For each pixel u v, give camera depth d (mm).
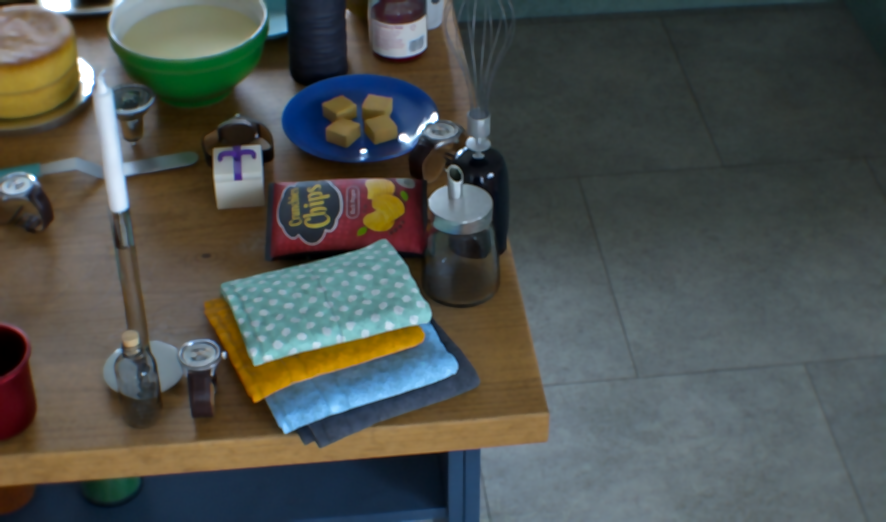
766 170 3479
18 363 1617
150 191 1900
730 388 2977
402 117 1998
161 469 1610
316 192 1823
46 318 1732
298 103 2005
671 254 3268
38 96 1981
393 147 1947
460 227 1678
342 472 2132
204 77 1957
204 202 1883
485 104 1708
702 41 3868
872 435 2882
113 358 1673
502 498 2779
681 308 3145
